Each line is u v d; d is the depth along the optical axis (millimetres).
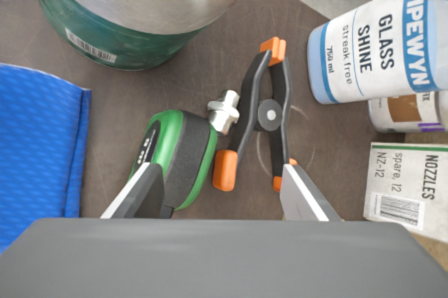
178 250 54
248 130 238
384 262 51
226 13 249
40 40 181
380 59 226
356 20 242
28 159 175
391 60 219
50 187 181
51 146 180
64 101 173
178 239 56
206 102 243
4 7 171
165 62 223
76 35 154
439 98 286
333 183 332
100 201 203
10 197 171
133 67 196
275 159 272
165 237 57
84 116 185
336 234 58
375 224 61
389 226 61
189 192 165
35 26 179
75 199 190
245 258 52
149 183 106
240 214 266
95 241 55
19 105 166
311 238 57
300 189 100
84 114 184
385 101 337
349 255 53
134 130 213
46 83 167
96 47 159
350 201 350
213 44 244
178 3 96
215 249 54
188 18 113
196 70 237
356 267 50
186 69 232
